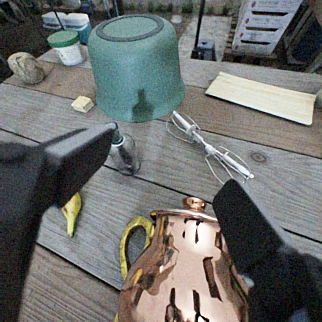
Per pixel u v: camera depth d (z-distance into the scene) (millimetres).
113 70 270
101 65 274
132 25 291
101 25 295
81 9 3637
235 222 61
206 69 448
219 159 279
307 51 1696
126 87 289
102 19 3149
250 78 411
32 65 424
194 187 253
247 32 1595
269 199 235
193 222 133
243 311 92
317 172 254
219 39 2292
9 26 3262
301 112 316
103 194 255
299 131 303
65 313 178
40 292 190
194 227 130
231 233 61
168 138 313
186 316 85
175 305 90
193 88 401
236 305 93
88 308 179
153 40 252
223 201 74
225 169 267
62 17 2401
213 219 125
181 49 2187
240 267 51
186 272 104
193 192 248
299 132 302
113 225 228
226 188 76
